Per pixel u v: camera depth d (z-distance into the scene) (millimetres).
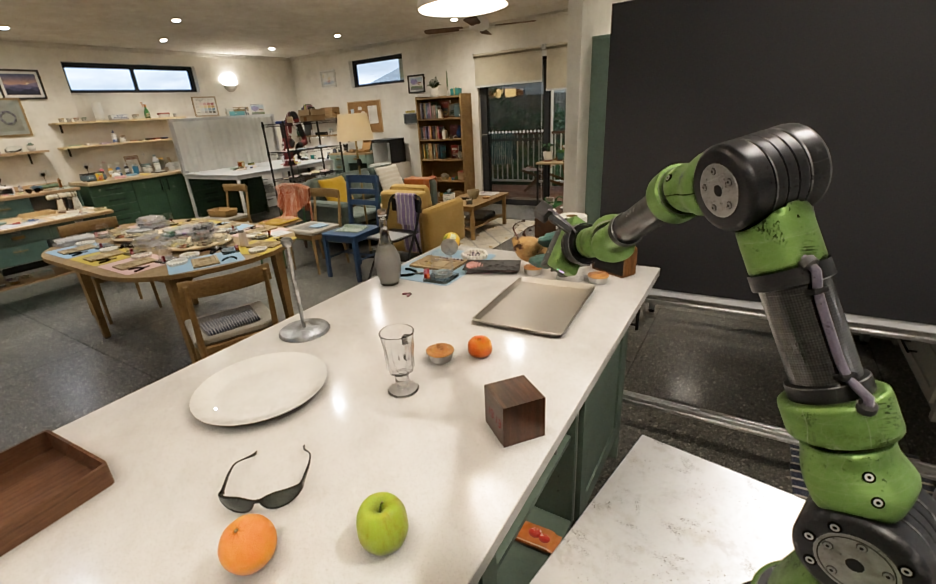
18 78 5650
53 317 4094
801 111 1437
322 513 731
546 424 899
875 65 1317
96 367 3166
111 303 4335
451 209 4831
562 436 893
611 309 1370
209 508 756
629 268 1590
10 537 700
